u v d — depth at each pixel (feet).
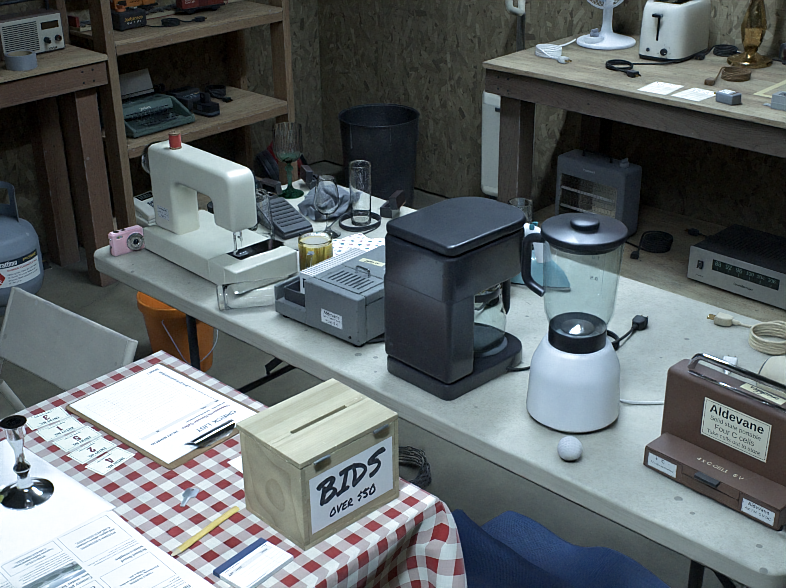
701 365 6.096
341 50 17.398
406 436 10.928
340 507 5.618
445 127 16.397
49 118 14.005
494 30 15.181
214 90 15.877
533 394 6.536
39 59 12.896
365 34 16.919
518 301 8.093
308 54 17.603
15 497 5.923
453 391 6.803
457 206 6.972
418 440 10.860
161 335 11.737
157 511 5.855
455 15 15.571
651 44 12.308
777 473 5.754
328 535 5.623
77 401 6.862
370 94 17.268
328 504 5.545
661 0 12.389
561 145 15.027
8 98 12.354
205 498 5.953
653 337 7.554
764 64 12.005
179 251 8.639
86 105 13.246
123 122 13.812
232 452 6.350
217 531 5.694
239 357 12.447
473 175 16.321
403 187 16.043
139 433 6.518
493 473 10.335
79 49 13.329
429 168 16.902
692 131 10.958
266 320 7.876
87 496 5.980
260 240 8.684
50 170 14.231
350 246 8.795
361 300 7.311
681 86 11.393
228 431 6.499
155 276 8.590
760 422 5.734
